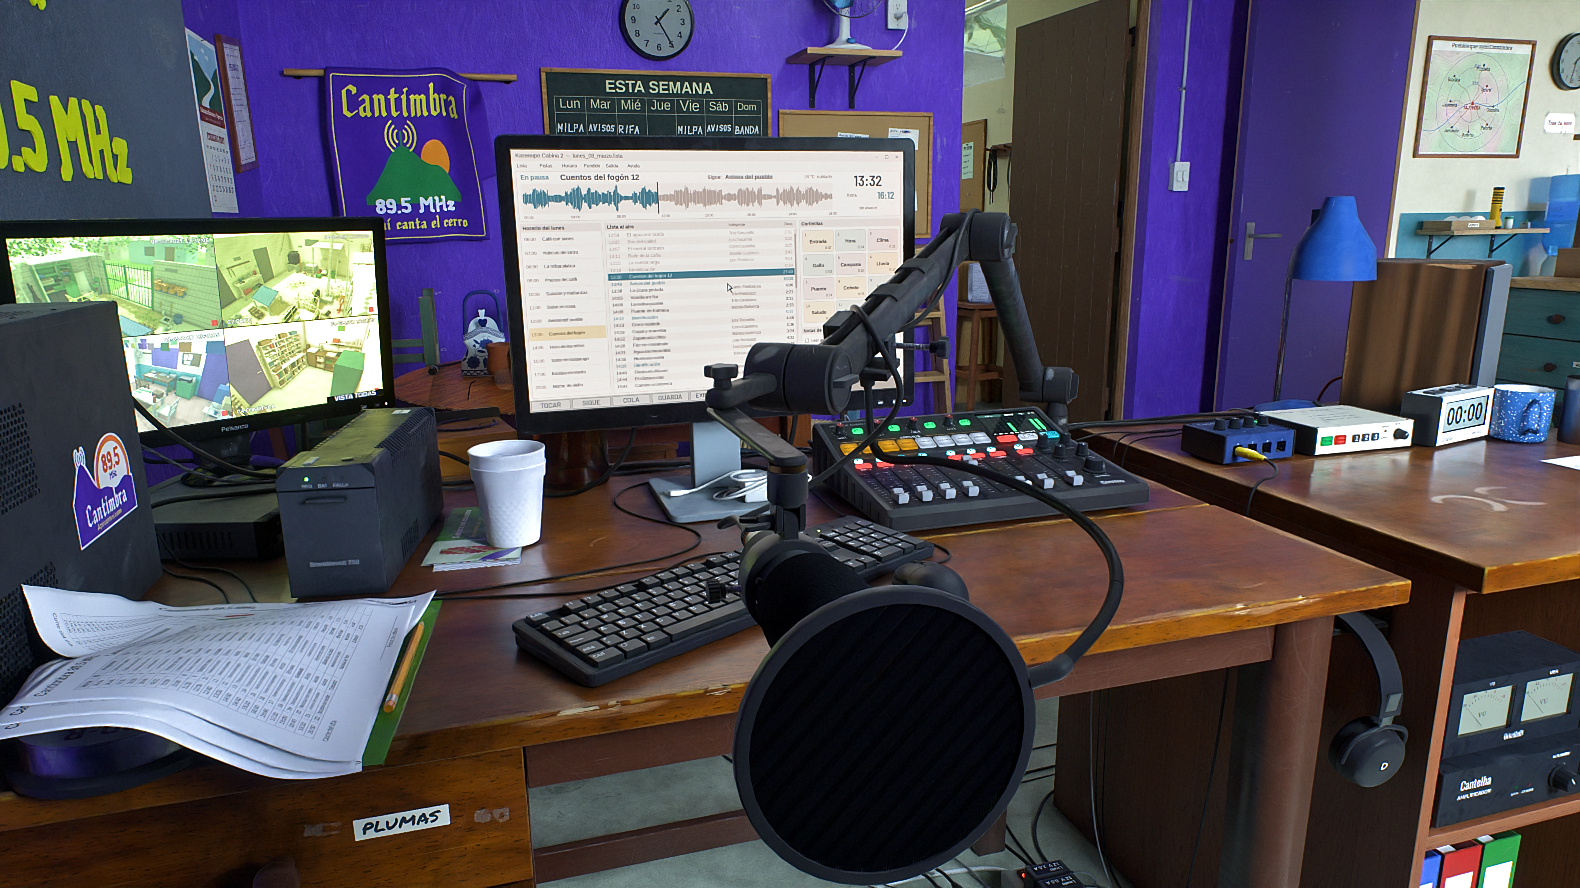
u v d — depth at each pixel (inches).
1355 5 161.59
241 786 26.96
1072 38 179.19
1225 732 55.87
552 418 45.64
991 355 227.81
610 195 44.64
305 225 49.85
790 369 31.10
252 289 48.58
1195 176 168.85
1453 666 42.73
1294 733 40.98
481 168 133.27
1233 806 43.43
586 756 32.24
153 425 43.83
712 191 45.97
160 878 29.05
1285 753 41.08
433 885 31.64
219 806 29.10
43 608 29.87
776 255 47.43
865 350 33.88
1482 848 48.42
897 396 34.15
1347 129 166.57
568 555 42.77
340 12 126.11
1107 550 23.84
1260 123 159.66
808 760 18.62
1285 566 40.27
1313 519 48.01
